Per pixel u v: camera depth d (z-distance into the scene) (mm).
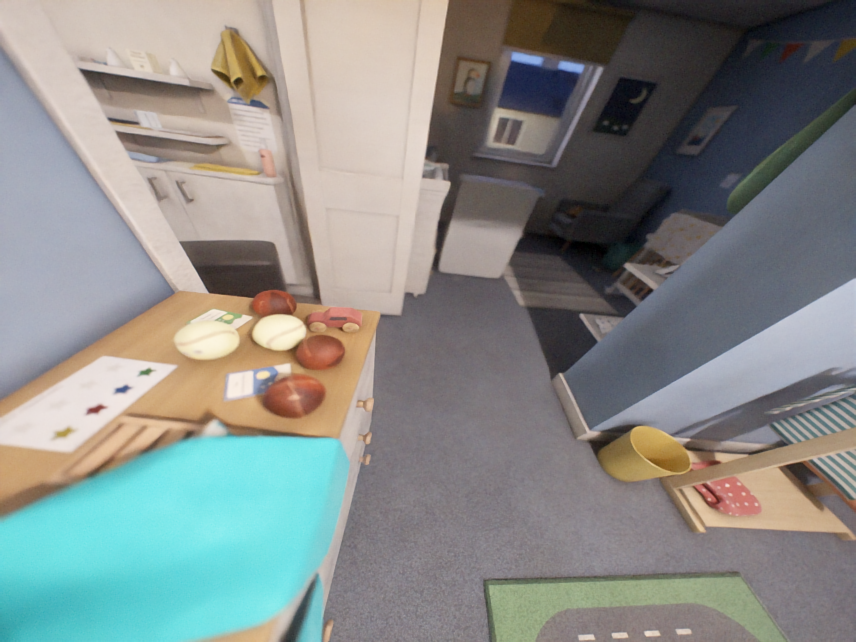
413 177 1123
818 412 769
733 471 862
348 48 835
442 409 1223
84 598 179
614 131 2884
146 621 182
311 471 303
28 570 182
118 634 171
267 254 996
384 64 867
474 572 783
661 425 1077
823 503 1093
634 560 856
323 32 807
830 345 675
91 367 388
